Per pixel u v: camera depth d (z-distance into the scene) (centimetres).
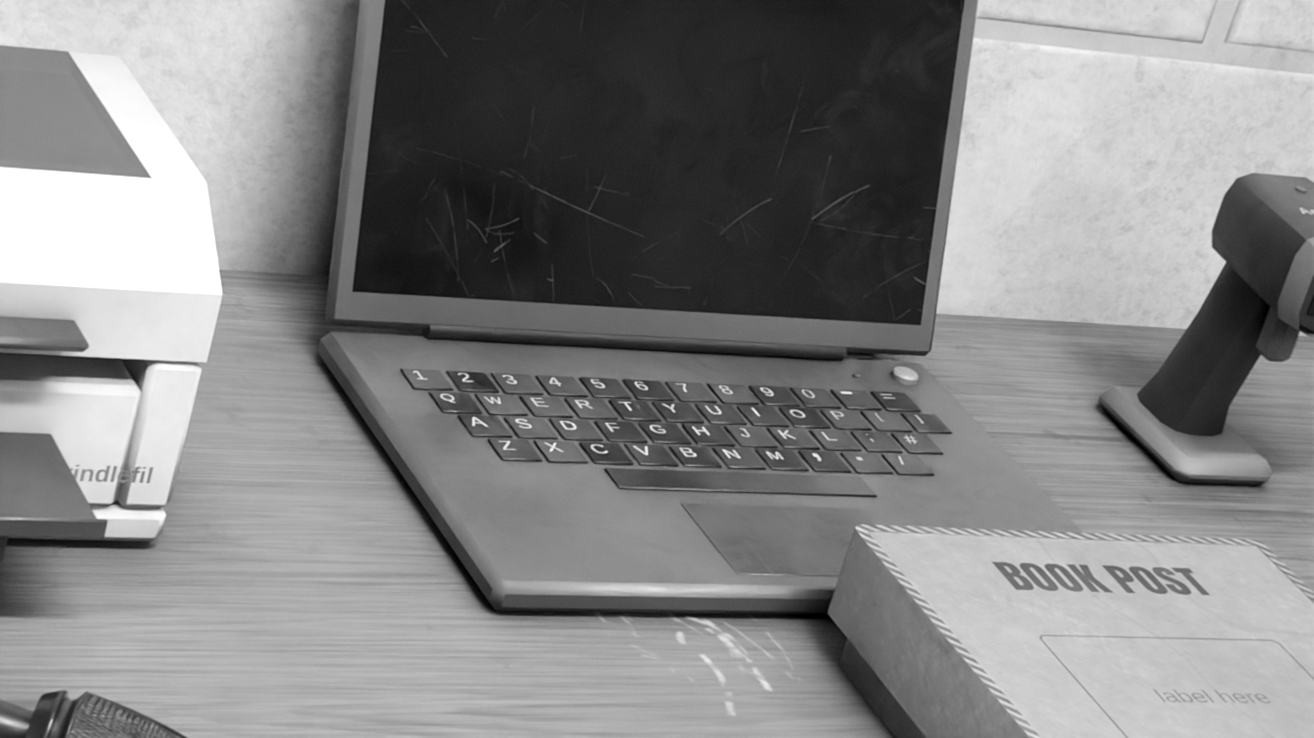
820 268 168.2
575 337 162.8
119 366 136.1
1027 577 143.8
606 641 142.2
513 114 159.3
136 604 134.9
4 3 155.9
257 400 153.3
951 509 158.3
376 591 140.8
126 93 142.2
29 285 130.7
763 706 140.8
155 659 131.7
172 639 133.3
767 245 166.7
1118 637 141.1
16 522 126.5
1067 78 181.9
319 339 160.5
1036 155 183.5
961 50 169.7
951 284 185.3
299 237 167.8
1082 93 182.7
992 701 133.8
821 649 146.5
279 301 163.0
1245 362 171.7
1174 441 172.6
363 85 155.7
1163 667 139.7
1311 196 168.0
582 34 160.2
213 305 134.3
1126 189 187.0
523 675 137.9
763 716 140.1
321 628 137.0
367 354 156.6
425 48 156.8
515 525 145.6
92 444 135.1
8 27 156.5
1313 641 145.5
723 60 163.8
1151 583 146.4
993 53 179.2
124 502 137.0
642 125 162.4
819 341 169.0
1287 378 188.1
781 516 152.9
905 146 169.2
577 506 148.7
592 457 153.0
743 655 144.2
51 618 132.4
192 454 147.2
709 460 155.9
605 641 142.2
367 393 153.4
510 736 133.5
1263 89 187.5
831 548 151.4
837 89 166.9
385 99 156.3
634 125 162.3
